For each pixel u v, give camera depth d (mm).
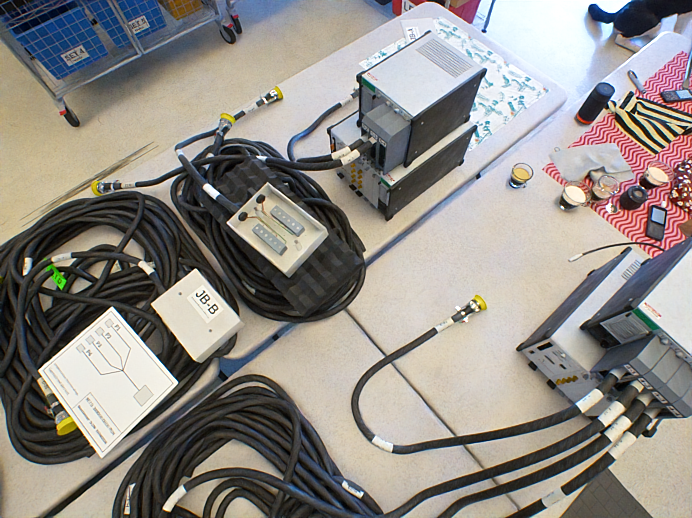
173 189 1181
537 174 1221
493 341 997
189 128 2268
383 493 854
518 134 1291
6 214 2024
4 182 2113
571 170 1212
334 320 1023
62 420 834
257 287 970
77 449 877
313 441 878
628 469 1510
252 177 951
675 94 1353
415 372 966
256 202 899
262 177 953
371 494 854
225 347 916
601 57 2523
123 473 871
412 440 900
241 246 899
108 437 819
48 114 2327
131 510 808
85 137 2246
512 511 838
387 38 1498
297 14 2714
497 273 1078
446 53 941
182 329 887
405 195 1094
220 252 1006
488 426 912
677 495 1468
